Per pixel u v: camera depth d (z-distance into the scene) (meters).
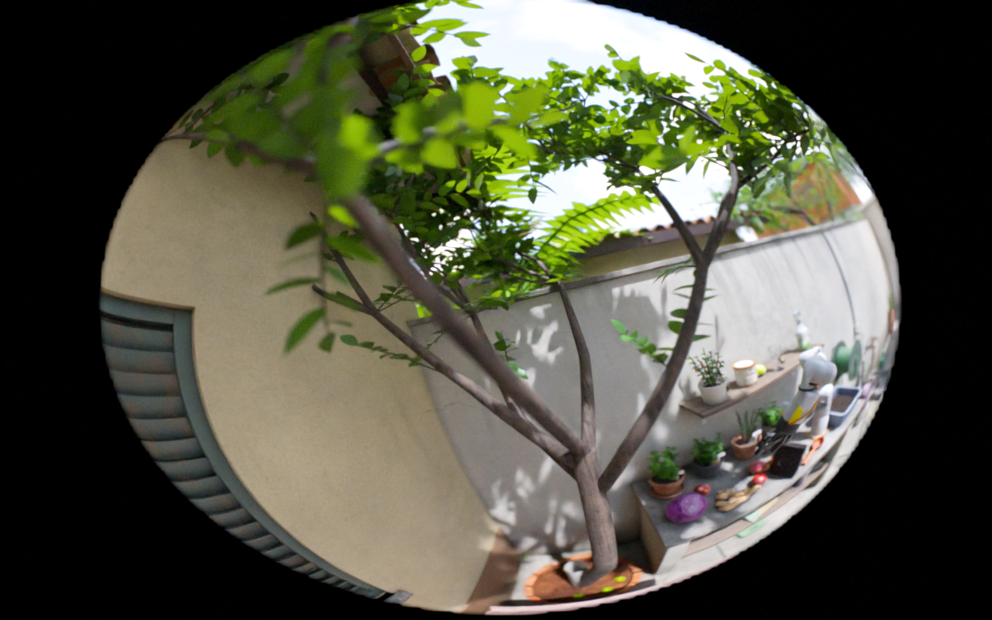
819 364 0.219
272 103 0.058
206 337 0.229
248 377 0.290
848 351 0.407
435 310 0.227
